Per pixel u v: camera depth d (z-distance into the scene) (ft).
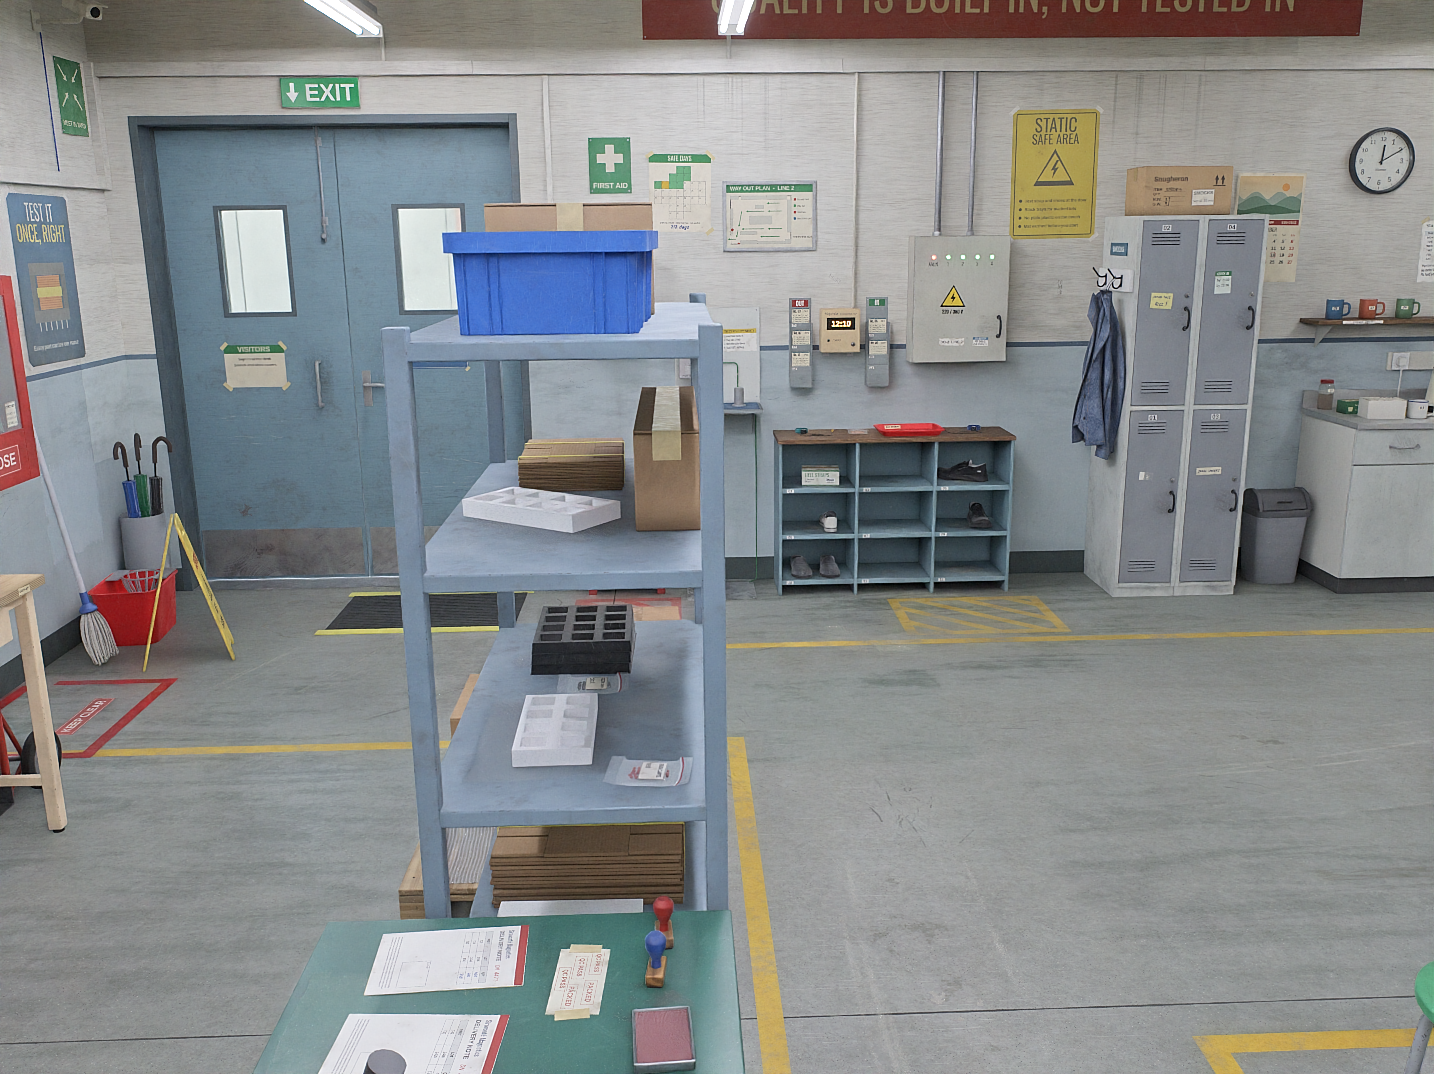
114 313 19.186
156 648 17.621
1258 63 19.013
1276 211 19.685
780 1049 8.833
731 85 18.910
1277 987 9.494
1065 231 19.631
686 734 7.141
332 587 20.574
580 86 18.827
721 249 19.496
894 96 19.043
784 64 18.743
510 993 5.375
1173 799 12.634
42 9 17.161
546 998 5.337
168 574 18.343
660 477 6.665
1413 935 10.169
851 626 18.272
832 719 14.798
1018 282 19.805
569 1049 5.002
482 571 5.973
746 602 19.512
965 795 12.772
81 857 11.686
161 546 19.051
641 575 5.950
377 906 10.777
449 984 5.433
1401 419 19.085
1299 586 20.060
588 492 7.772
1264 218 18.227
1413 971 9.679
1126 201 19.274
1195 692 15.535
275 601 19.834
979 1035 8.965
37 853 11.771
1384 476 19.021
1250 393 18.856
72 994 9.567
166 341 19.626
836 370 20.031
